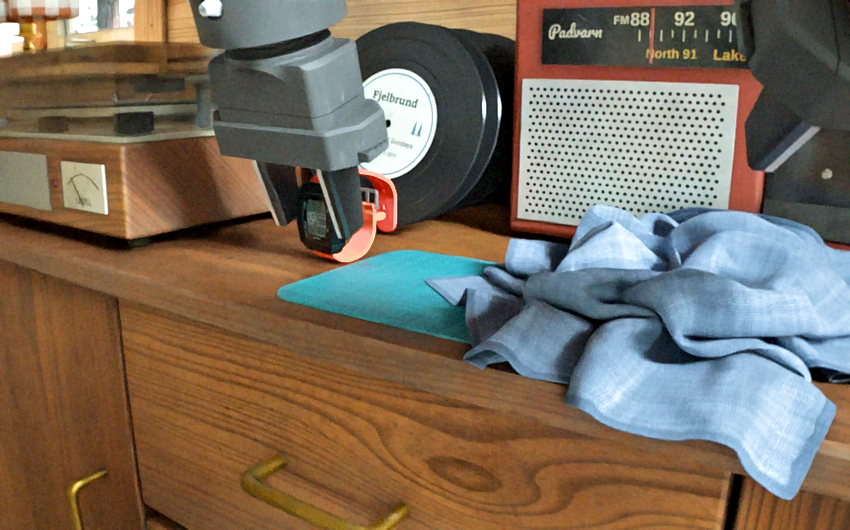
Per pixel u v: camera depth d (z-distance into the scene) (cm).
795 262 31.6
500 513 33.5
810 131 19.8
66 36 124.0
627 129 49.2
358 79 41.2
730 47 44.0
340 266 47.6
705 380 27.5
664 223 43.2
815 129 19.7
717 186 46.2
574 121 51.4
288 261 48.8
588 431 28.7
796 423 24.5
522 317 30.5
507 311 36.5
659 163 48.3
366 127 39.9
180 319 44.8
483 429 33.1
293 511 36.6
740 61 43.8
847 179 43.4
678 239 38.4
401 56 56.8
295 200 48.3
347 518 39.7
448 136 54.0
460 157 53.4
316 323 36.5
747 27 18.0
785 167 44.6
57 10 89.1
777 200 44.1
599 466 30.0
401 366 33.6
